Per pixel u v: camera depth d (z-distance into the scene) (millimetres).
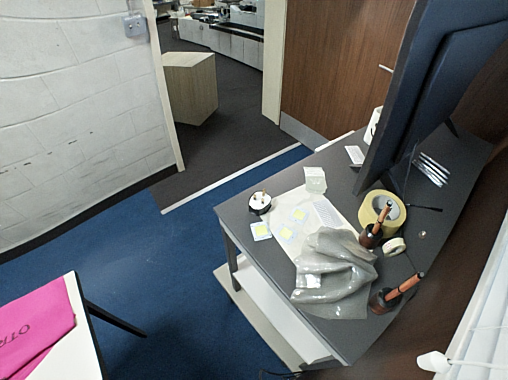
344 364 397
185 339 1156
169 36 5624
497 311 167
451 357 156
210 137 2332
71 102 1105
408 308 521
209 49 4414
